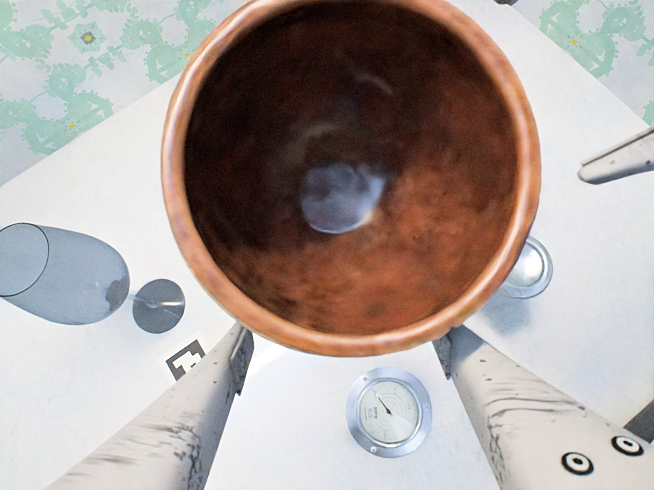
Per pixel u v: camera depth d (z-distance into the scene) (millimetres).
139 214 544
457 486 422
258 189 123
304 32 92
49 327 506
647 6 444
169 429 77
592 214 500
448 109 105
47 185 569
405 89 110
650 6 441
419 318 85
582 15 518
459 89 97
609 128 534
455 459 430
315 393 461
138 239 533
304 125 124
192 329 493
